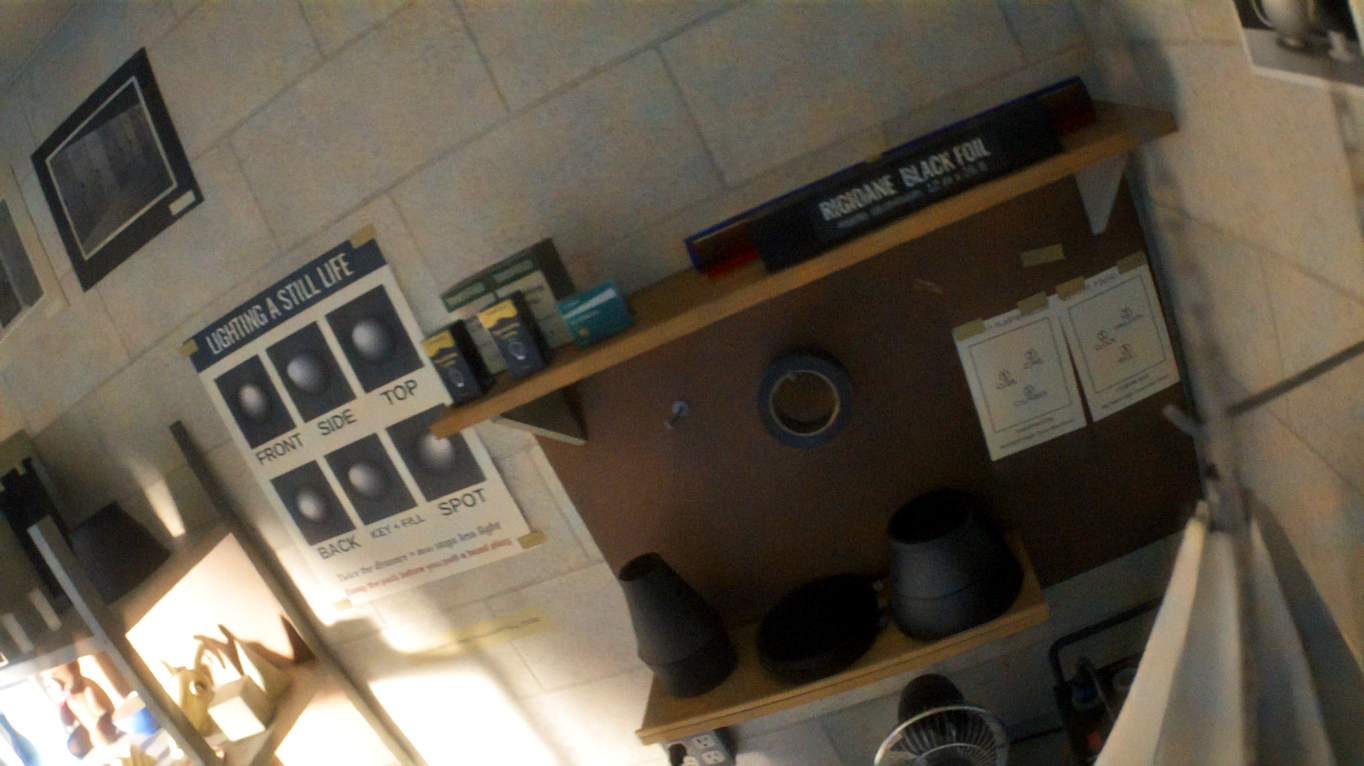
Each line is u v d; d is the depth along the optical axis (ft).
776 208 2.683
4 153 3.729
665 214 3.458
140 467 4.328
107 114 3.569
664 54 3.226
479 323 3.242
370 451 4.019
